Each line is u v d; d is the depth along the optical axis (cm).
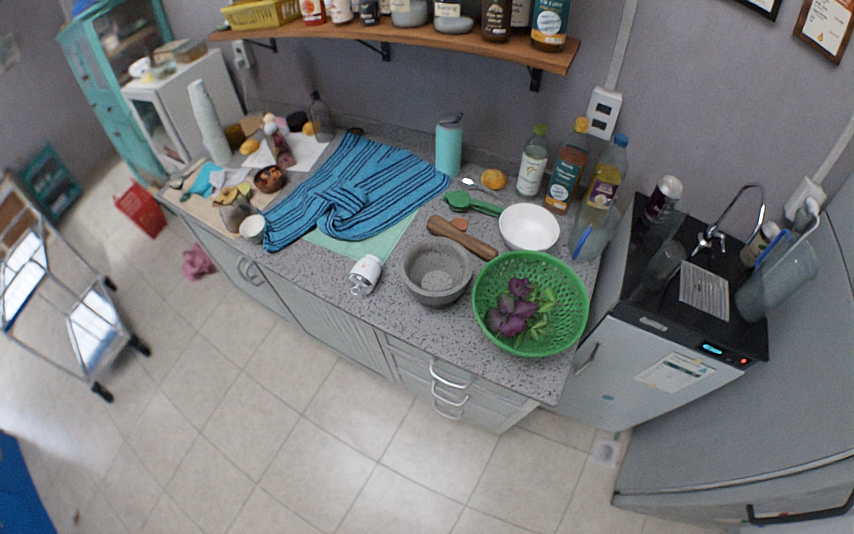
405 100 101.4
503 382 66.8
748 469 46.3
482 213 93.7
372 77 99.6
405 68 92.0
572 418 128.4
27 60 138.0
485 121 94.2
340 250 87.7
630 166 80.6
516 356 70.0
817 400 34.7
